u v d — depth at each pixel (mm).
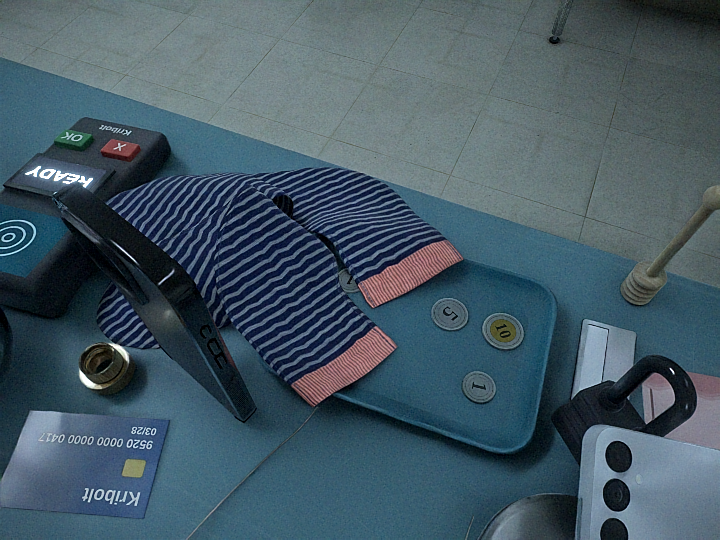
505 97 1829
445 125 1758
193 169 432
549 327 333
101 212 204
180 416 321
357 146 1711
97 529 288
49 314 346
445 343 340
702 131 1726
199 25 2084
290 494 296
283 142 1725
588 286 367
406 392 323
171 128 458
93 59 1976
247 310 338
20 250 337
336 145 1714
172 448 311
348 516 290
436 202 409
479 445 294
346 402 324
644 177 1621
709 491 242
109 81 1905
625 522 228
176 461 307
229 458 307
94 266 374
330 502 294
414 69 1918
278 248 351
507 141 1713
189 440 313
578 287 366
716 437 309
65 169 379
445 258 359
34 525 289
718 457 247
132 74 1925
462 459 305
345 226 374
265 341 328
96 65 1957
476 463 304
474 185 1613
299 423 318
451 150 1695
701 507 240
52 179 372
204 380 296
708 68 1899
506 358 334
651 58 1934
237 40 2028
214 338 229
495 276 359
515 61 1936
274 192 372
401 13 2110
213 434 315
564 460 304
